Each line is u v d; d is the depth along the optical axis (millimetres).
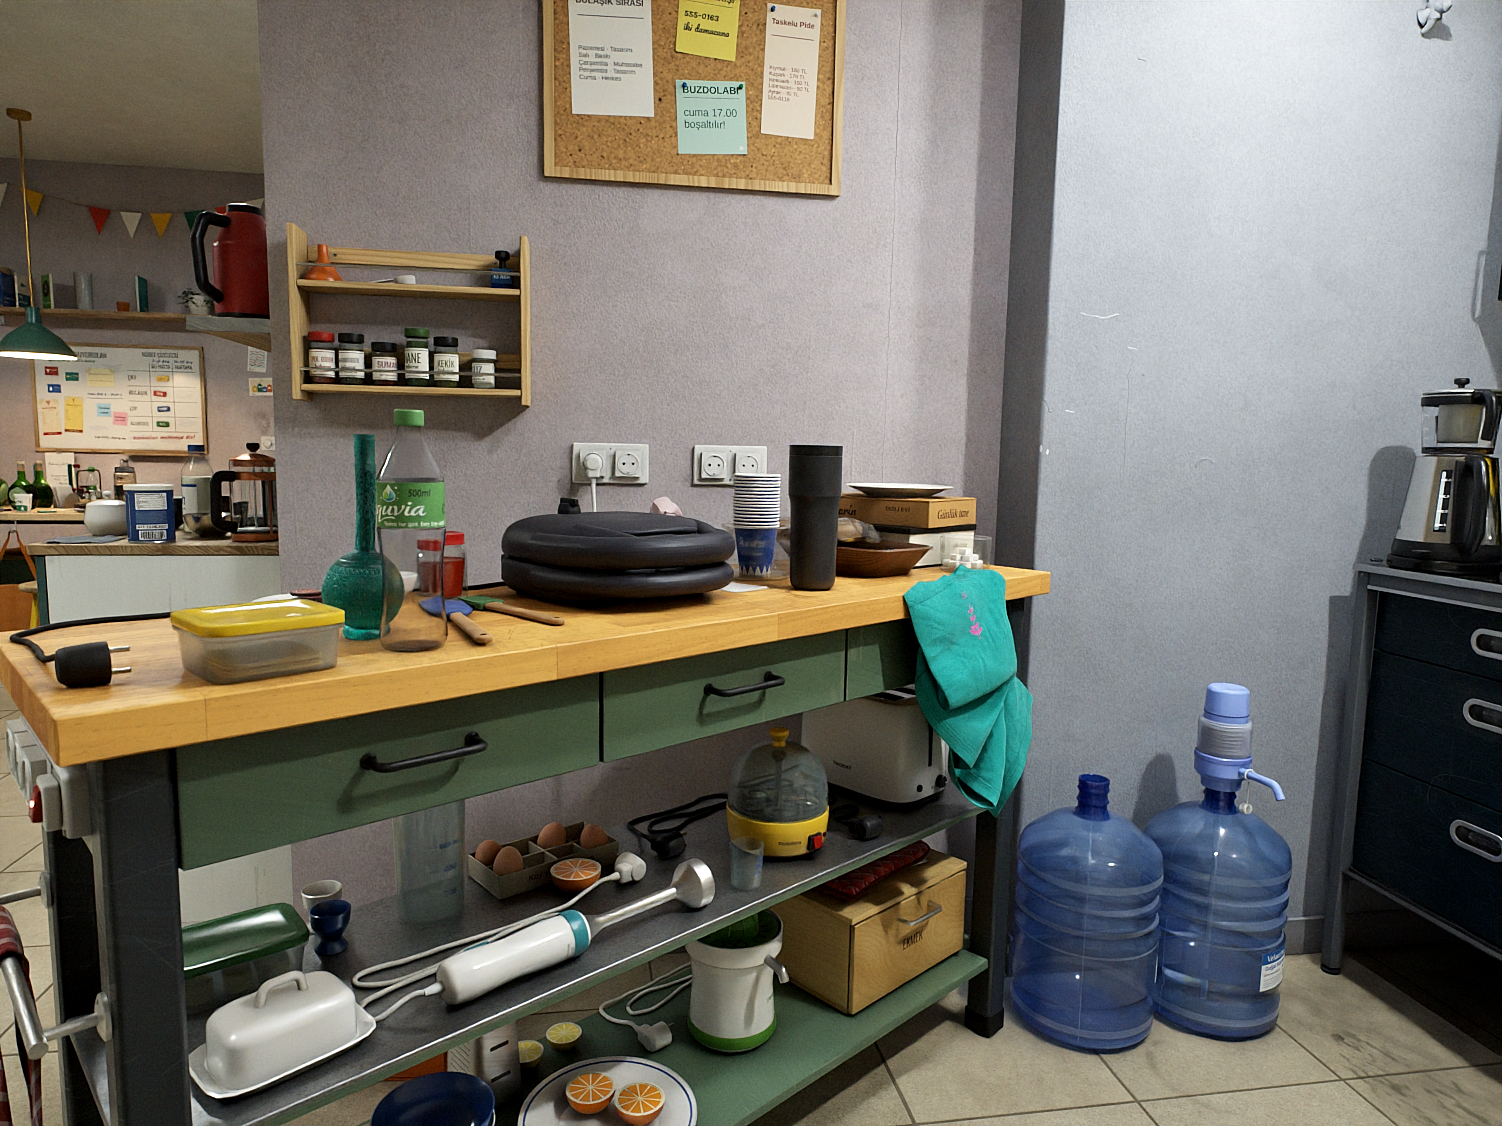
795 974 1693
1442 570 1831
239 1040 920
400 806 958
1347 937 2172
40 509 4783
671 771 2068
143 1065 812
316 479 1876
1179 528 1991
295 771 884
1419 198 1992
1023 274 1991
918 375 2054
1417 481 1887
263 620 839
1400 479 2066
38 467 4877
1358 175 1963
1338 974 2068
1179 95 1878
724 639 1193
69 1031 792
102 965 814
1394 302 2012
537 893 1350
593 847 1435
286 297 1827
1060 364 1904
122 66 4077
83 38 3799
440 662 934
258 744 859
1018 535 2016
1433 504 1852
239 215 1938
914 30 1964
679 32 1878
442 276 1870
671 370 1965
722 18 1889
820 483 1418
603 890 1363
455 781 998
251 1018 945
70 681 797
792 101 1930
